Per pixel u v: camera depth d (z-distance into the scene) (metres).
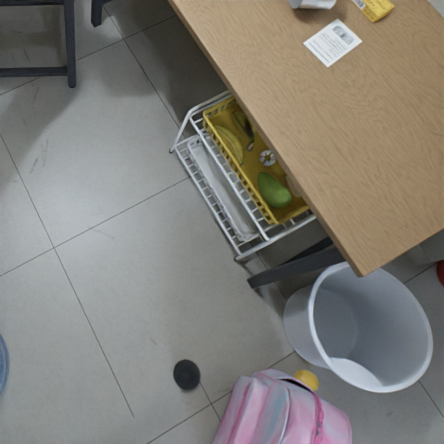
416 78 1.231
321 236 1.861
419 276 1.806
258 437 1.385
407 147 1.161
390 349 1.538
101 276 1.805
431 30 1.284
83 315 1.754
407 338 1.492
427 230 1.087
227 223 1.879
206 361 1.698
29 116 2.048
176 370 1.662
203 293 1.783
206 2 1.317
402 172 1.138
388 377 1.436
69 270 1.813
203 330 1.736
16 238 1.857
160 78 2.116
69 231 1.867
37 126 2.031
